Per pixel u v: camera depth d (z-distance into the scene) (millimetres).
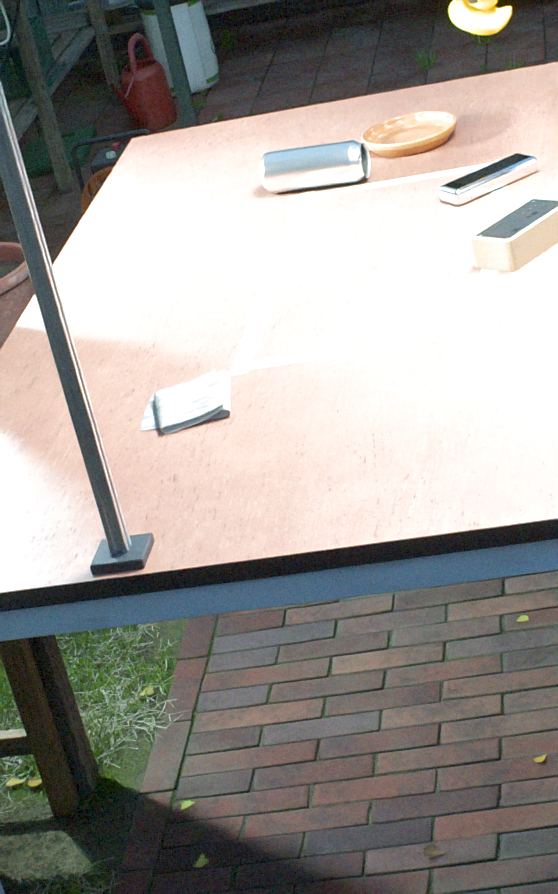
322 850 3023
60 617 2163
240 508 2198
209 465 2316
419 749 3205
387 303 2644
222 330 2691
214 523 2180
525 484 2097
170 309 2809
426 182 3056
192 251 3011
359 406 2370
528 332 2453
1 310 4452
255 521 2162
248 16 8032
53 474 2393
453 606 3585
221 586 2117
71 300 2937
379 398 2377
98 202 3348
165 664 3619
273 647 3599
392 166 3164
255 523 2158
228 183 3278
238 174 3311
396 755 3204
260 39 7760
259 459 2300
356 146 3099
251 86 7147
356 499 2155
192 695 3514
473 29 3015
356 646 3536
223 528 2164
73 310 2896
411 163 3156
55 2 8729
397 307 2623
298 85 7015
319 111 3542
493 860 2911
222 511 2202
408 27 7413
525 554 2051
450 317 2552
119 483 2328
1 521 2307
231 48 7733
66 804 3249
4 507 2340
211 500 2233
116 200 3335
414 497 2128
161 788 3271
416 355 2467
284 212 3079
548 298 2536
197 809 3196
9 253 4653
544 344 2410
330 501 2164
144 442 2417
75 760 3270
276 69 7284
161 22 5013
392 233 2884
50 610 2160
